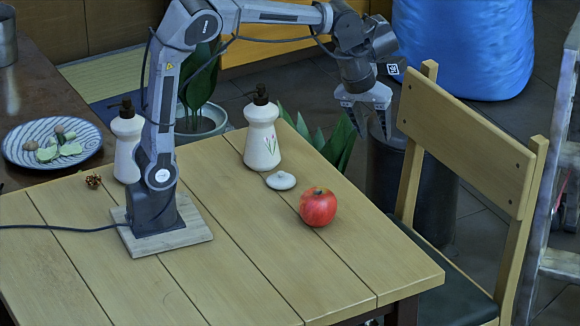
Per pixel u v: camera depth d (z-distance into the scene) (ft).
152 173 7.308
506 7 12.925
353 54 7.472
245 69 13.977
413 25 13.309
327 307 7.057
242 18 7.105
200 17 6.920
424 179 10.691
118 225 7.555
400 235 7.621
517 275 8.354
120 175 8.033
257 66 14.039
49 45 14.059
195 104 9.317
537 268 9.525
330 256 7.450
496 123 13.152
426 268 7.349
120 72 14.058
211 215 7.816
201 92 9.222
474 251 11.311
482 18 12.964
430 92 8.553
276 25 13.611
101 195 7.981
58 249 7.506
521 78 13.479
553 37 14.782
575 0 15.628
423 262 7.397
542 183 9.402
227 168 8.238
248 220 7.755
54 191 8.019
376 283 7.235
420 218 10.901
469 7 12.947
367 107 13.426
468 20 13.019
